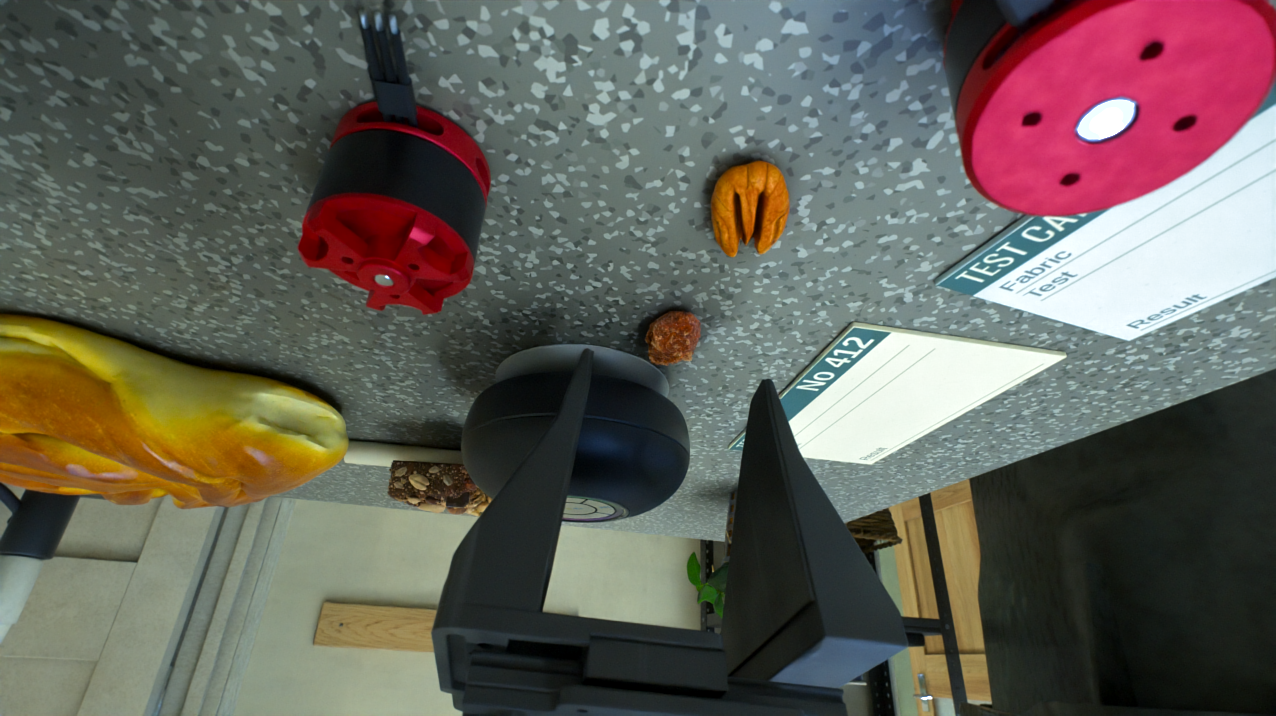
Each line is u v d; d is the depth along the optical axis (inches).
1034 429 10.57
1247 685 20.91
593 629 4.73
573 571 60.21
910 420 10.24
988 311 7.31
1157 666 22.23
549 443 5.83
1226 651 21.50
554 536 5.21
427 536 58.13
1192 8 2.74
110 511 47.87
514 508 5.29
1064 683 27.10
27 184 6.05
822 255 6.49
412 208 4.52
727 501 15.95
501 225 6.28
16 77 4.90
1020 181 3.59
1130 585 23.72
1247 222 5.63
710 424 11.05
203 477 9.61
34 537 14.76
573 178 5.63
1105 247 6.04
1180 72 2.96
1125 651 23.12
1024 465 31.73
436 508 11.79
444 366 9.37
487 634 4.62
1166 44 2.87
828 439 11.24
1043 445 11.24
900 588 113.12
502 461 7.93
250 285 7.54
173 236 6.71
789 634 5.70
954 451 11.75
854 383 9.06
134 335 8.91
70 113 5.21
